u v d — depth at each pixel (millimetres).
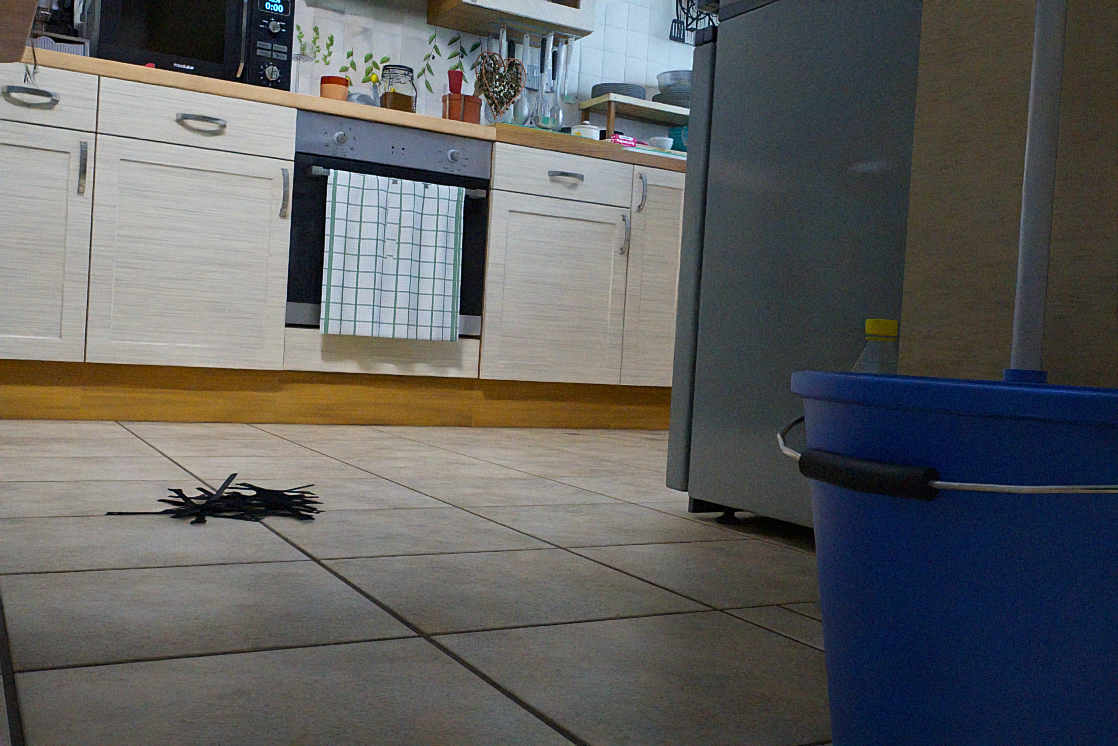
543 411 3388
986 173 947
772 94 1582
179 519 1443
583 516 1681
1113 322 838
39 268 2612
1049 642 487
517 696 808
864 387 529
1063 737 491
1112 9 850
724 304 1660
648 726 758
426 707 769
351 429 2946
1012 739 501
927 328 997
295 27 3494
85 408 2721
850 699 577
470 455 2471
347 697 780
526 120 3727
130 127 2694
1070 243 873
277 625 958
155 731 693
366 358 3055
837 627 585
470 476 2088
